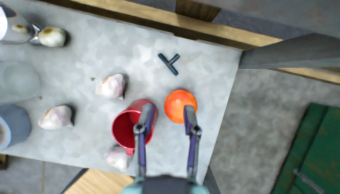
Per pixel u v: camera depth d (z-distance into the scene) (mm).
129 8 406
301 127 1135
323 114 999
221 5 88
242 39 429
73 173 1233
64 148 358
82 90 328
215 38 452
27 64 314
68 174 1235
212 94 335
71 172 1231
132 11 408
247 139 1194
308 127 1081
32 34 272
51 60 313
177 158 369
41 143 354
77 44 307
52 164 1211
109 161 306
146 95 333
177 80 327
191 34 467
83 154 362
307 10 75
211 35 430
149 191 57
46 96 329
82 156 363
